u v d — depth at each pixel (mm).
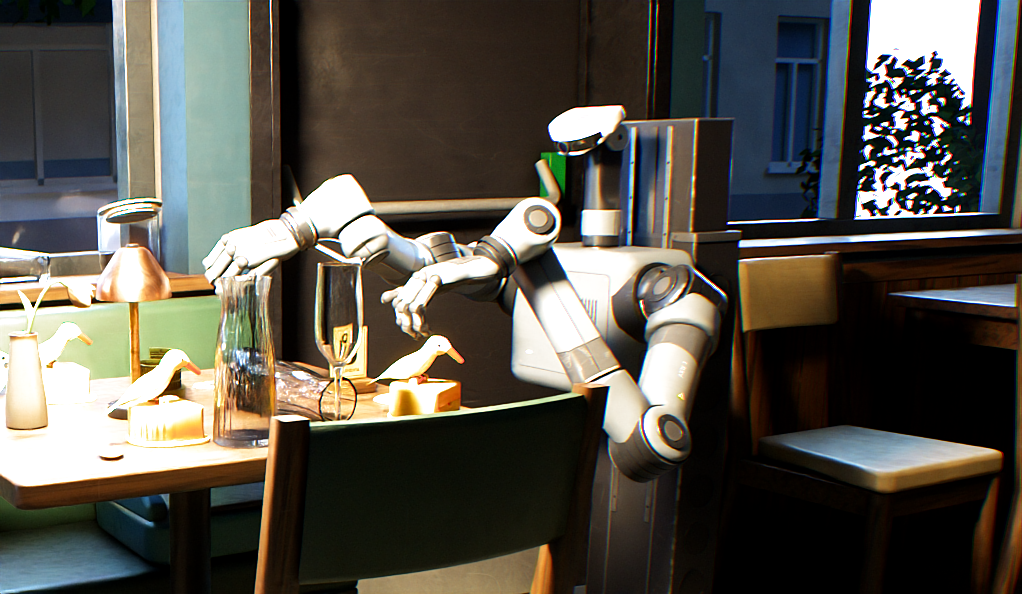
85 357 2312
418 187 2817
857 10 3052
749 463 2759
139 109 2515
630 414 1733
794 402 3044
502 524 1263
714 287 1870
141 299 1696
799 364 3023
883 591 3062
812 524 3006
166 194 2516
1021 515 2358
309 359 2820
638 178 2139
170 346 2361
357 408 1770
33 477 1450
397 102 2757
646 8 2675
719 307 1859
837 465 2551
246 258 1772
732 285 2082
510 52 2821
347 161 2748
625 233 2178
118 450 1531
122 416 1749
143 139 2531
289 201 2648
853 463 2518
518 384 3016
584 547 3078
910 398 2988
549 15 2834
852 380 3096
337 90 2705
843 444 2676
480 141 2844
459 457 1209
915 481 2461
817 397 3067
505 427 1217
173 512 1826
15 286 2359
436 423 1191
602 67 2826
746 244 2919
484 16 2781
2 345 2264
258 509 2084
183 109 2396
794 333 2997
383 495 1201
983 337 2802
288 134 2691
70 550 2159
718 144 2028
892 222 3237
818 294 2867
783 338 2988
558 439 1261
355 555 1220
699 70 2748
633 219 2155
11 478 1451
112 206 2393
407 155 2792
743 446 2786
